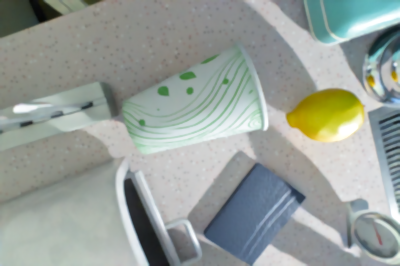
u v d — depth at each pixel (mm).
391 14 214
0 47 239
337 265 315
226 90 193
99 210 190
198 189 281
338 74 273
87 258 185
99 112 228
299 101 274
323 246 308
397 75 244
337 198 299
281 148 282
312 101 239
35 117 224
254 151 279
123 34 246
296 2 256
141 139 213
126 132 263
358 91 278
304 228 302
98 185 202
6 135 224
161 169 273
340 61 271
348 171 294
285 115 259
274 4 255
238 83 191
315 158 287
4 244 189
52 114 230
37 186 264
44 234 188
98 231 186
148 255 272
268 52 262
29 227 192
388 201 306
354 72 274
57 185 234
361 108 232
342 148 288
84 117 227
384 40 259
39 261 185
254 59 262
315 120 235
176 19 248
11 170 259
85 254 185
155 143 216
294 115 249
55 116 235
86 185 207
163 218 283
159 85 215
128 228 189
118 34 246
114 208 190
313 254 309
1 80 243
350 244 306
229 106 196
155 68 255
